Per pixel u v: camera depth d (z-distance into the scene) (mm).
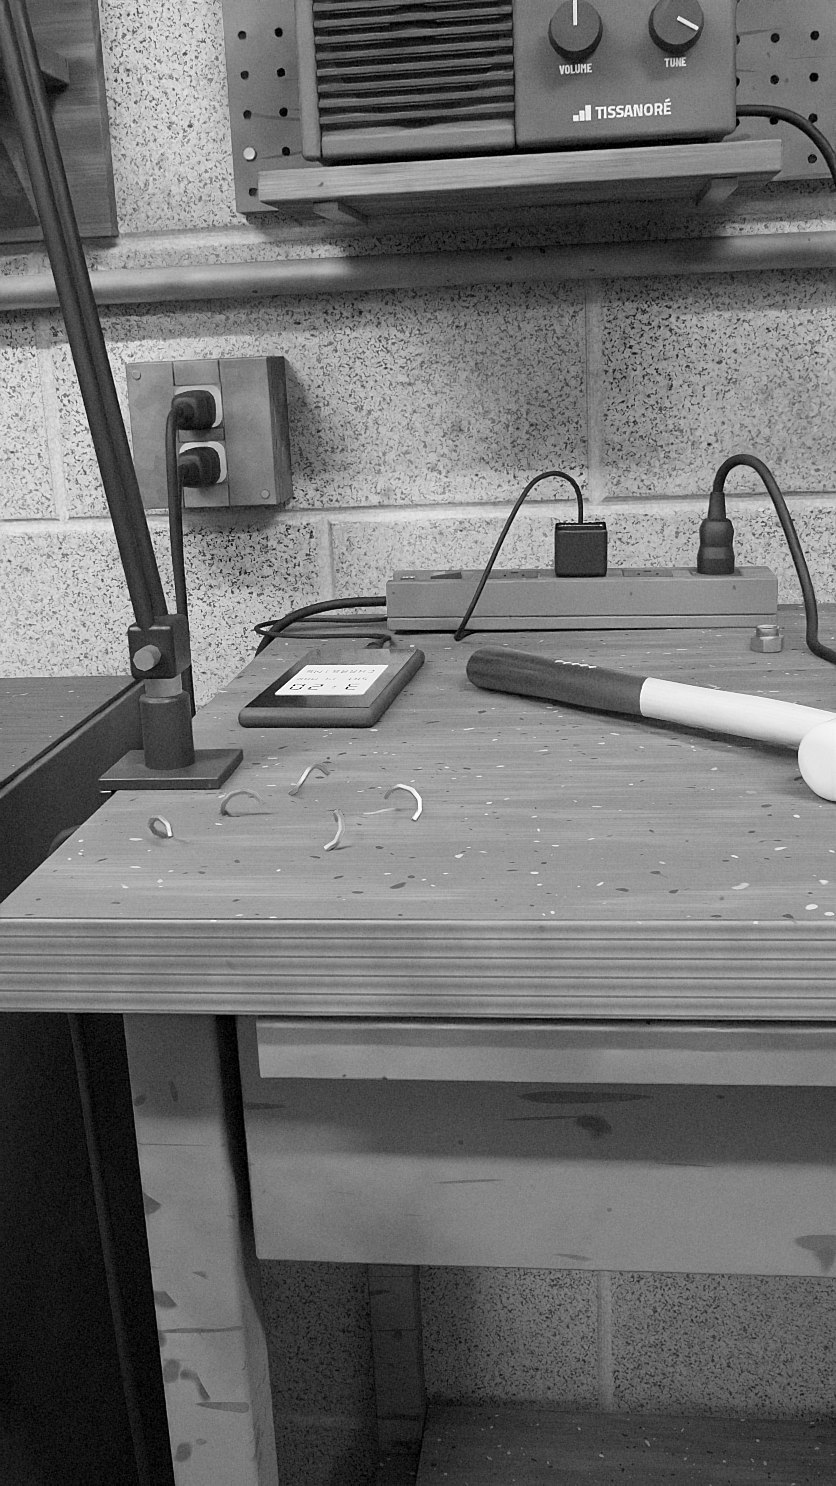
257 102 994
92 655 1142
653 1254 572
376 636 998
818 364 1019
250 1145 581
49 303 1045
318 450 1077
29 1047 866
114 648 1138
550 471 976
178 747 684
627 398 1041
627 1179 565
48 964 530
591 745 714
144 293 1032
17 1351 840
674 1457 1165
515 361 1043
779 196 994
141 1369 1067
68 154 1023
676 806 616
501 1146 567
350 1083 568
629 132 855
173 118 1027
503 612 993
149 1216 595
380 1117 570
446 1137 569
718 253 978
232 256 1047
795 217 996
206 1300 603
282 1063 540
